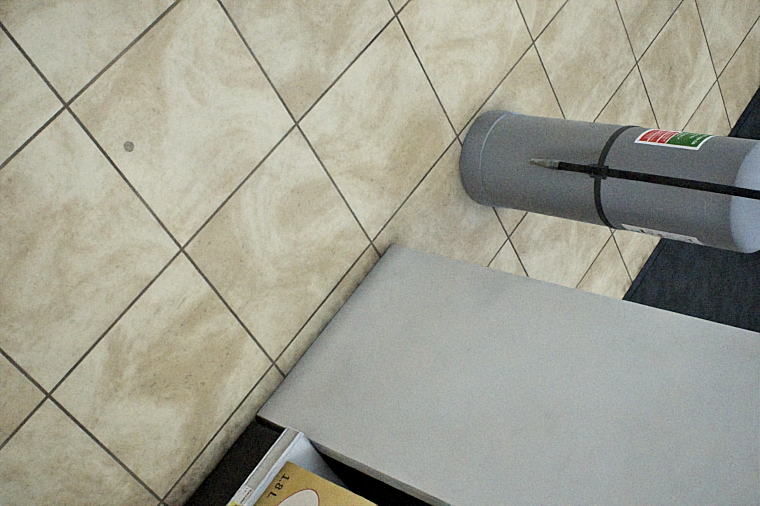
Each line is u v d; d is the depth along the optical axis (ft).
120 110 4.915
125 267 5.095
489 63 6.845
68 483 5.086
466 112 6.766
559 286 5.576
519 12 6.976
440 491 4.953
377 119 6.180
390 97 6.226
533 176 6.409
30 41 4.530
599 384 4.995
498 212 7.216
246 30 5.362
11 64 4.487
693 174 5.656
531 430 4.976
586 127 6.318
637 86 8.239
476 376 5.375
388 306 6.064
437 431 5.226
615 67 7.956
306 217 5.910
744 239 5.604
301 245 5.921
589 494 4.588
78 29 4.683
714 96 9.208
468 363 5.465
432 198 6.678
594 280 8.307
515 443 4.962
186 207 5.294
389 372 5.673
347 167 6.073
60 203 4.778
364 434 5.427
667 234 5.955
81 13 4.680
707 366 4.799
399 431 5.336
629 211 5.990
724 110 9.397
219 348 5.623
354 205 6.173
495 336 5.519
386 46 6.122
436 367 5.545
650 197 5.841
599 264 8.318
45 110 4.640
